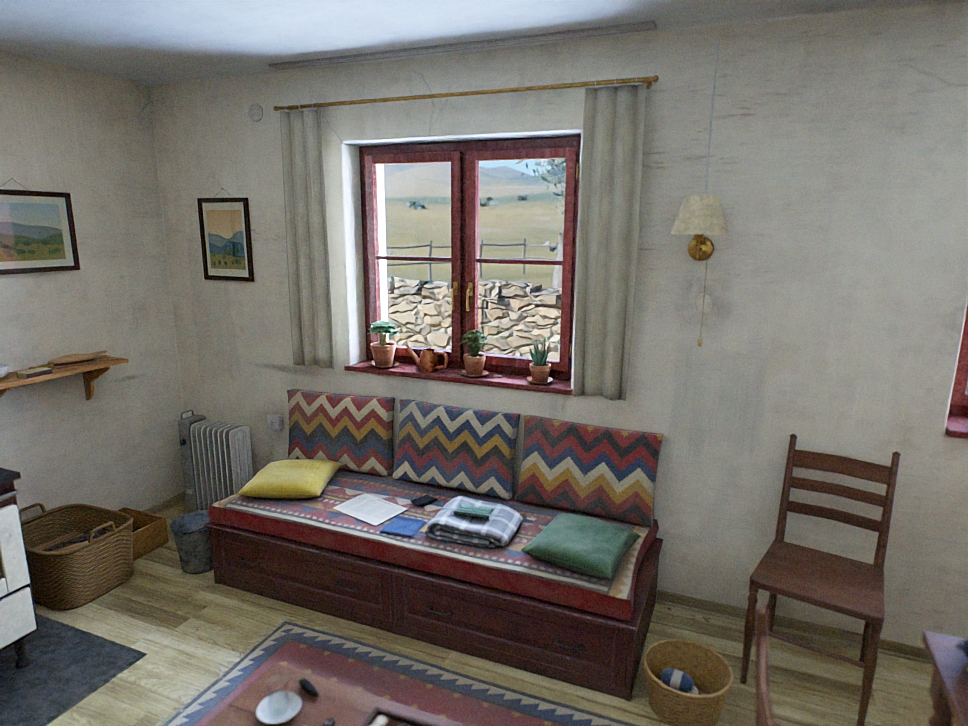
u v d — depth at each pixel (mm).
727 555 2768
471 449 2993
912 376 2361
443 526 2588
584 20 2334
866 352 2403
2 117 2819
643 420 2792
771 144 2385
